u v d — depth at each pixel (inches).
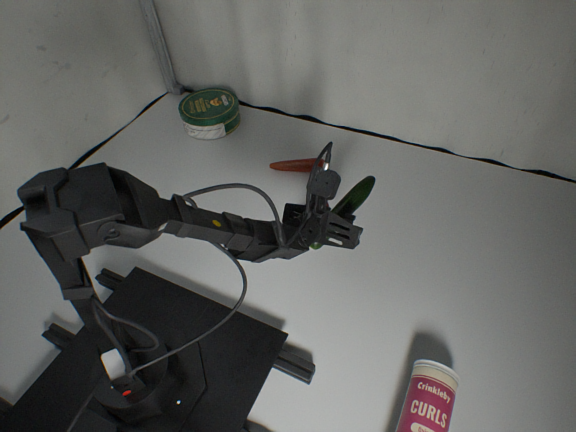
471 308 30.72
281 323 30.75
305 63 44.42
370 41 39.01
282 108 50.29
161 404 24.53
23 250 37.26
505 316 30.12
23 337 31.19
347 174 41.88
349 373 27.88
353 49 40.22
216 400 25.80
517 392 26.44
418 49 37.22
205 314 30.06
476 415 25.64
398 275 33.10
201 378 26.47
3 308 33.09
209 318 29.82
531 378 26.99
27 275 35.26
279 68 46.06
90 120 45.85
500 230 35.70
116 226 14.14
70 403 26.20
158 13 48.52
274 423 25.98
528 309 30.40
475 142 41.16
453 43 35.51
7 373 29.29
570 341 28.56
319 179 25.23
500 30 33.07
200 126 45.80
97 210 14.24
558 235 34.97
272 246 21.55
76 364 27.98
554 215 36.53
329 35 40.10
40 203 15.08
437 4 33.81
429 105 40.68
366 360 28.44
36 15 37.06
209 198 40.59
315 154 44.42
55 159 43.19
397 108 42.91
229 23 45.04
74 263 16.49
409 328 29.89
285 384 27.62
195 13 45.48
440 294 31.68
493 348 28.52
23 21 36.31
